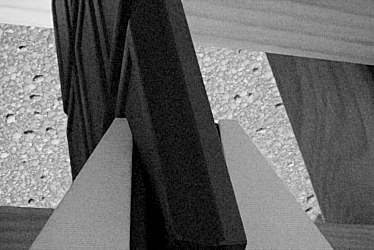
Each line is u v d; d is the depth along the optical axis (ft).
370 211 1.096
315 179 1.232
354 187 1.136
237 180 0.394
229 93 5.432
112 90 0.474
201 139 0.356
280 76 1.358
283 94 1.344
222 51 5.194
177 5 0.410
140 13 0.418
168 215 0.347
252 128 5.675
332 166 1.192
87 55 0.565
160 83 0.386
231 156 0.412
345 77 1.179
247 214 0.371
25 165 5.551
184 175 0.351
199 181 0.344
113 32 0.460
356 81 1.152
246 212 0.373
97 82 0.527
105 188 0.385
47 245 0.348
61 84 0.686
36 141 5.427
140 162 0.408
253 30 1.024
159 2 0.411
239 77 5.357
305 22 1.029
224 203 0.335
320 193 1.216
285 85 1.340
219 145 0.355
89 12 0.540
